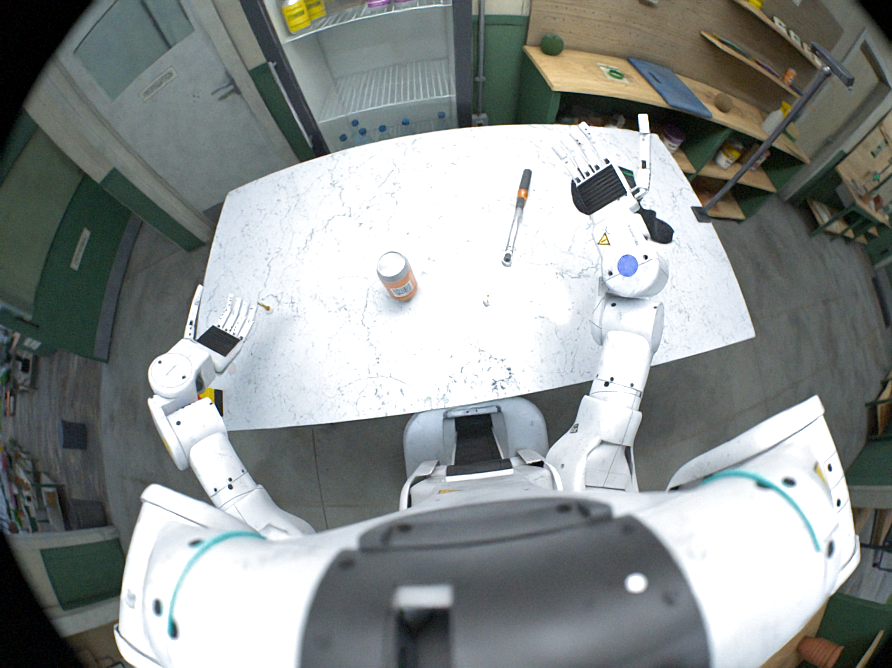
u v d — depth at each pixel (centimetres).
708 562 5.6
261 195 72.9
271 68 44.3
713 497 8.4
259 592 5.8
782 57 51.0
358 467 128.1
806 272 165.5
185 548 6.4
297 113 64.4
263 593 5.8
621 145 79.0
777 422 11.7
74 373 129.1
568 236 68.2
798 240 175.4
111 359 136.6
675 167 77.9
